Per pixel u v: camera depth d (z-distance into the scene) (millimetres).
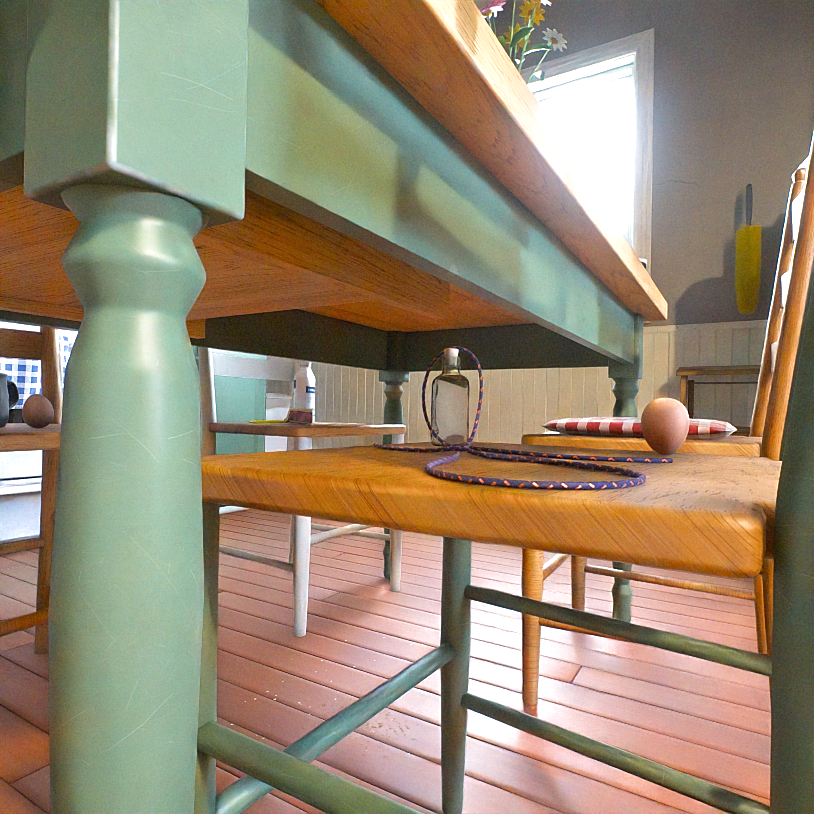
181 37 228
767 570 775
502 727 854
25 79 257
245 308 731
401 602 1406
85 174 213
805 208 762
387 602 1404
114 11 205
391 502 268
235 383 2588
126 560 220
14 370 1721
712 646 501
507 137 466
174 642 232
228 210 251
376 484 274
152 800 227
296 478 300
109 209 225
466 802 688
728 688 990
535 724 602
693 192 2247
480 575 1652
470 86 394
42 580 1066
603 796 703
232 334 1109
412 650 1124
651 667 1067
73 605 218
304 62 306
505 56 416
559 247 735
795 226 1018
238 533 2150
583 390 2463
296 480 300
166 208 232
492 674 1027
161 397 230
